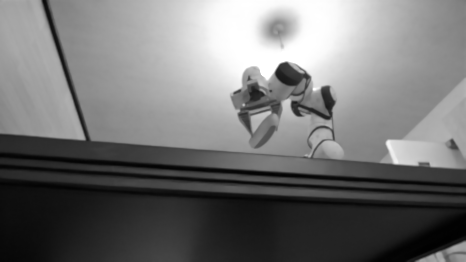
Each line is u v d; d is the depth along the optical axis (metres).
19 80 1.003
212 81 2.712
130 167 0.445
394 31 2.322
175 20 2.212
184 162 0.455
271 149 3.618
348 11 2.180
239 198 0.470
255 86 0.917
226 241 0.748
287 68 1.002
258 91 0.934
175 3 2.104
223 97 2.882
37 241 0.727
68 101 1.473
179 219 0.622
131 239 0.721
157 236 0.706
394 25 2.278
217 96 2.869
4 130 0.939
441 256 1.950
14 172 0.408
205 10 2.154
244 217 0.622
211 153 0.474
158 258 0.863
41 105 1.185
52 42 1.231
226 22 2.236
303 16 2.208
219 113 3.067
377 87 2.817
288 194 0.464
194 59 2.508
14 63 0.963
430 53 2.500
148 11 2.146
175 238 0.720
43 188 0.426
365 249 0.849
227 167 0.463
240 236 0.719
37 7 1.076
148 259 0.870
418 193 0.519
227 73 2.641
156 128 3.239
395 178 0.507
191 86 2.755
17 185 0.420
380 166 0.518
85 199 0.537
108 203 0.553
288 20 2.233
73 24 2.208
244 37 2.346
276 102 0.905
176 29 2.273
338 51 2.472
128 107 2.960
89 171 0.432
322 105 1.346
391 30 2.314
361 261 0.963
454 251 1.980
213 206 0.573
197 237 0.718
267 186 0.476
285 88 1.027
